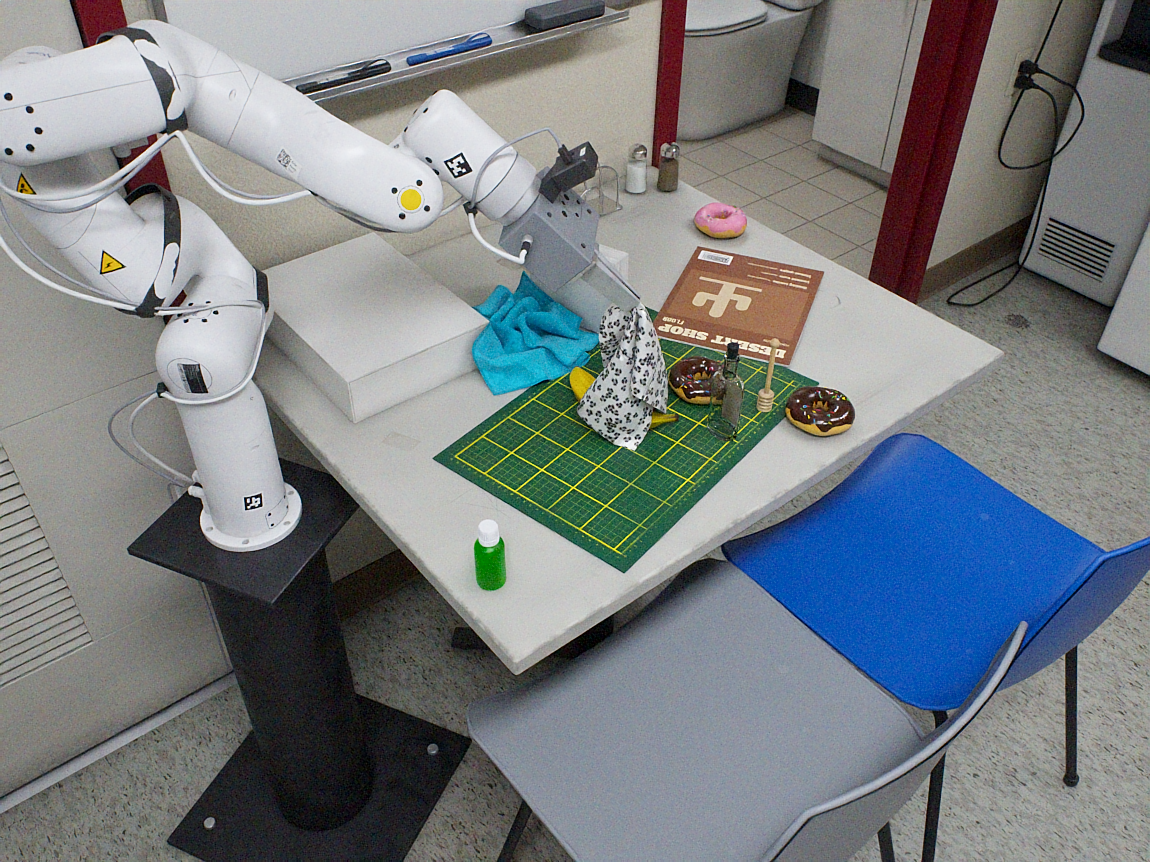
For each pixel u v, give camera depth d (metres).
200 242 1.131
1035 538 1.575
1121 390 2.622
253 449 1.203
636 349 1.230
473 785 1.753
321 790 1.600
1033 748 1.821
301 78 1.370
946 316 2.873
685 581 1.504
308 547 1.276
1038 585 1.514
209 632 1.821
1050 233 2.928
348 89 1.359
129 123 0.916
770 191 3.436
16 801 1.719
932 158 2.627
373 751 1.787
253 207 1.448
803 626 1.422
